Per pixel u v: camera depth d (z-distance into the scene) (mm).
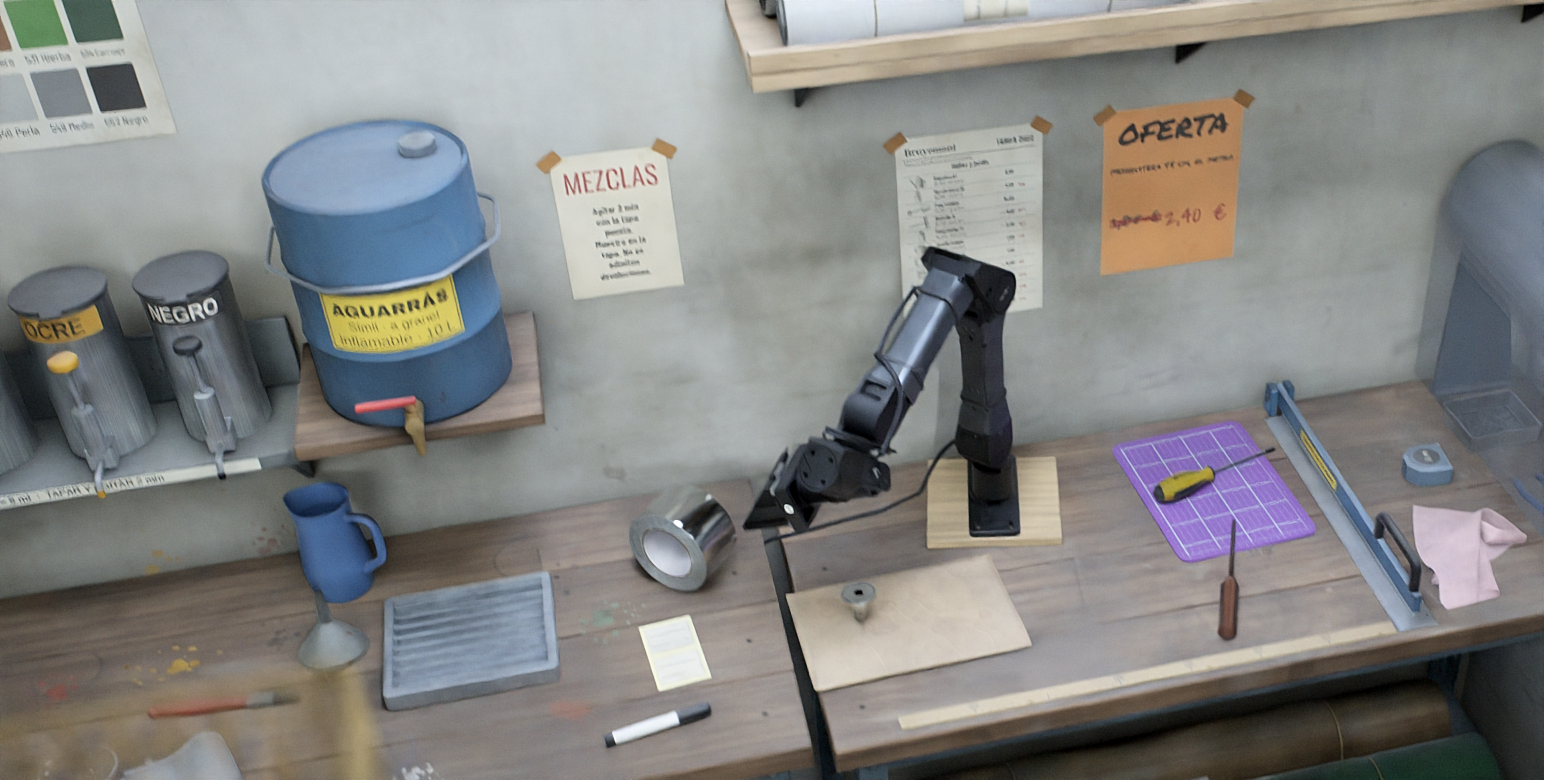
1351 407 2906
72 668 2379
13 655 2398
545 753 2265
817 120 2404
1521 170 2571
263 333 2351
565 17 2230
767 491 2350
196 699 496
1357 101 2621
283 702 2323
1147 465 2774
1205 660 2433
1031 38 2158
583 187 2368
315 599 2361
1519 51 2647
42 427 2323
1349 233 2759
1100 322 2728
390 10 2167
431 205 2095
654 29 2270
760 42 2162
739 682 2367
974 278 2338
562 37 2244
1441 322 2916
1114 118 2526
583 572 2539
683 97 2334
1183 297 2744
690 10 2268
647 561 2502
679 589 2508
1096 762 3061
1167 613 2511
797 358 2617
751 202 2449
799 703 2338
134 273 2271
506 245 2388
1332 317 2847
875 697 2376
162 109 2161
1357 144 2666
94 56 2104
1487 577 2562
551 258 2417
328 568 2439
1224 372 2853
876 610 2508
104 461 2238
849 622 2488
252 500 2509
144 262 2266
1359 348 2901
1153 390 2835
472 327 2214
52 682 2358
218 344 2229
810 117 2399
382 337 2150
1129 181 2594
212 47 2135
